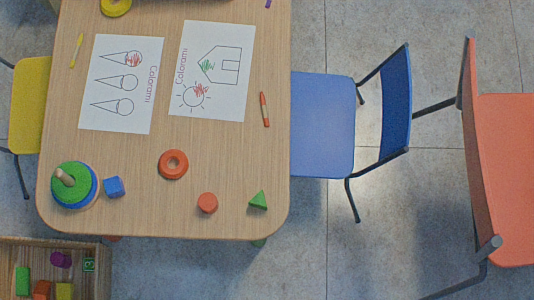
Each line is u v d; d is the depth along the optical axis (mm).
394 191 1676
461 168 1697
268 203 1176
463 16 1827
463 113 1083
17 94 1421
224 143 1207
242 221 1166
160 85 1237
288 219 1652
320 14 1817
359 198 1670
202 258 1620
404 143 1177
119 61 1249
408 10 1827
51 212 1163
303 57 1778
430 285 1608
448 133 1724
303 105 1424
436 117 1736
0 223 1631
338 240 1638
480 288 1605
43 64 1443
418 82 1764
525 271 1618
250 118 1221
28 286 1559
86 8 1283
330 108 1423
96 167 1189
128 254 1618
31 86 1427
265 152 1203
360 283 1608
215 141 1207
